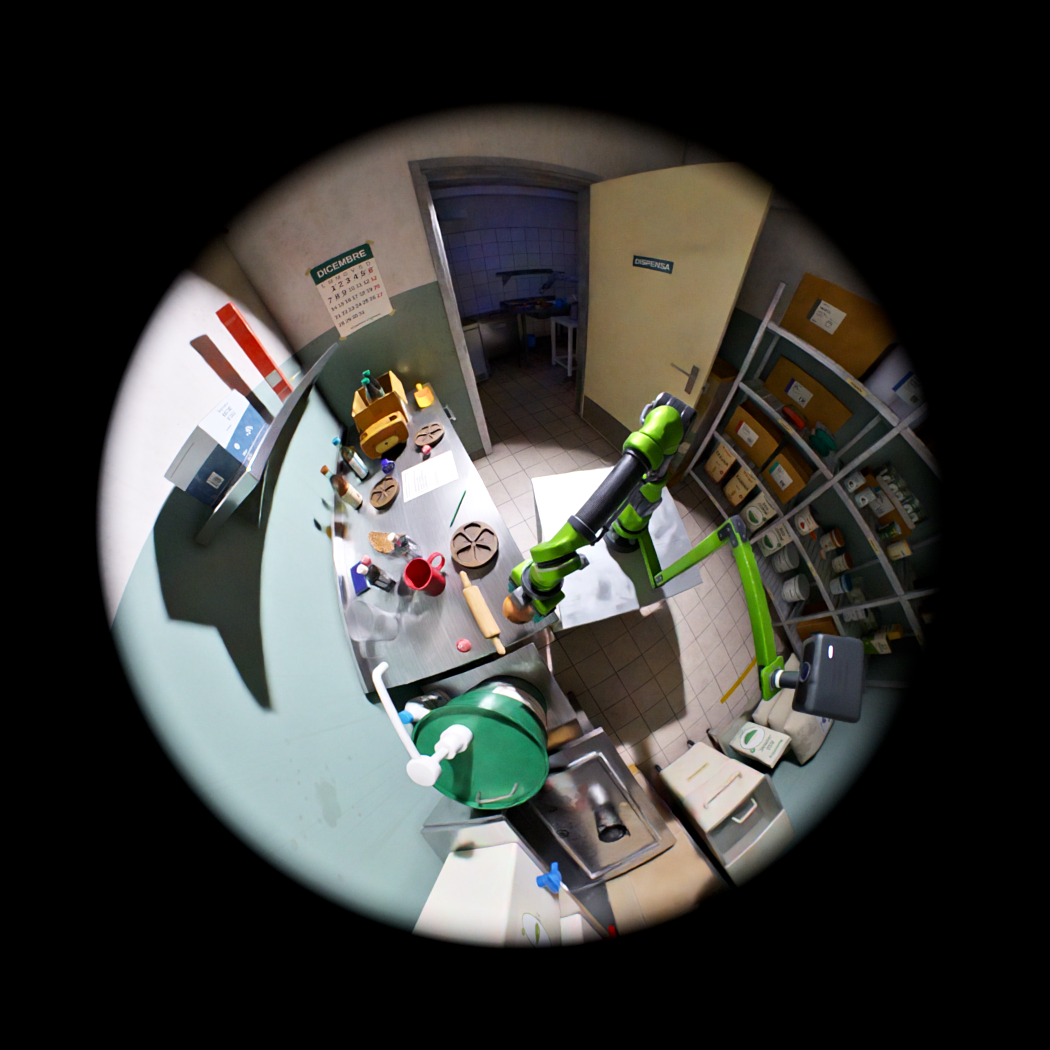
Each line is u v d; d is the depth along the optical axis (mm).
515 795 241
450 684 725
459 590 617
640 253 510
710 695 934
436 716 342
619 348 1178
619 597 692
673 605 1305
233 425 158
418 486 788
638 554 748
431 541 690
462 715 345
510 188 686
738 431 1006
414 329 861
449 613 590
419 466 833
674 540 754
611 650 1240
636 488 302
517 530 1659
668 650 1172
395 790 246
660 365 995
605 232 517
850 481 337
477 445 1861
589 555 766
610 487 297
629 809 293
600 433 2000
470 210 860
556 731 871
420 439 885
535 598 380
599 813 291
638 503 575
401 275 554
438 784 253
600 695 1110
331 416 933
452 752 244
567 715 641
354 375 882
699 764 528
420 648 546
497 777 268
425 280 636
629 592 695
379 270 477
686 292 516
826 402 390
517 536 1639
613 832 223
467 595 570
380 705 462
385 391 1036
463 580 601
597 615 676
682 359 831
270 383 331
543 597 363
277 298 291
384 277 521
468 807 264
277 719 153
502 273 1746
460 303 1963
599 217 449
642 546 675
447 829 186
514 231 1223
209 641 108
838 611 428
